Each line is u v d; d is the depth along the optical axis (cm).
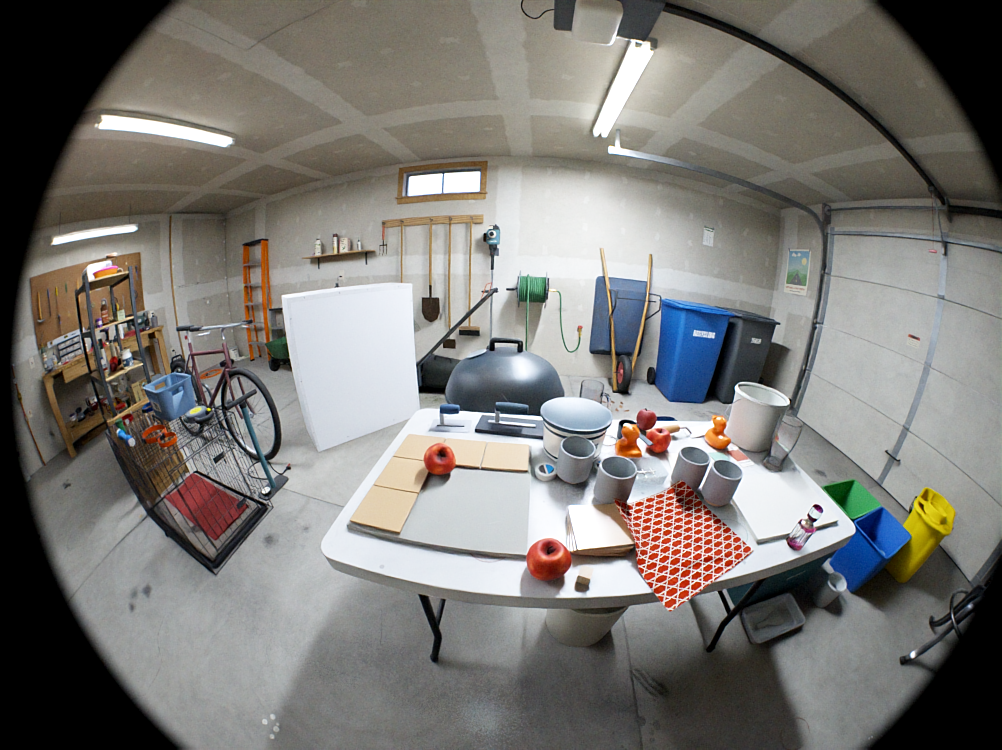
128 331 150.4
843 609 55.6
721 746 27.8
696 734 35.7
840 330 185.0
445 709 51.7
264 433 182.0
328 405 175.1
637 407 270.1
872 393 144.4
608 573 41.7
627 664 68.1
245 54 44.1
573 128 190.5
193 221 220.3
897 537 57.8
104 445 87.6
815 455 177.2
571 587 39.4
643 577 40.3
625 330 298.5
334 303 162.8
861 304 155.6
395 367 210.8
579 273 305.3
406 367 218.3
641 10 47.1
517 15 68.8
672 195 267.9
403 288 198.7
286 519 114.6
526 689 61.4
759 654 56.8
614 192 272.6
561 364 341.1
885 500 104.5
